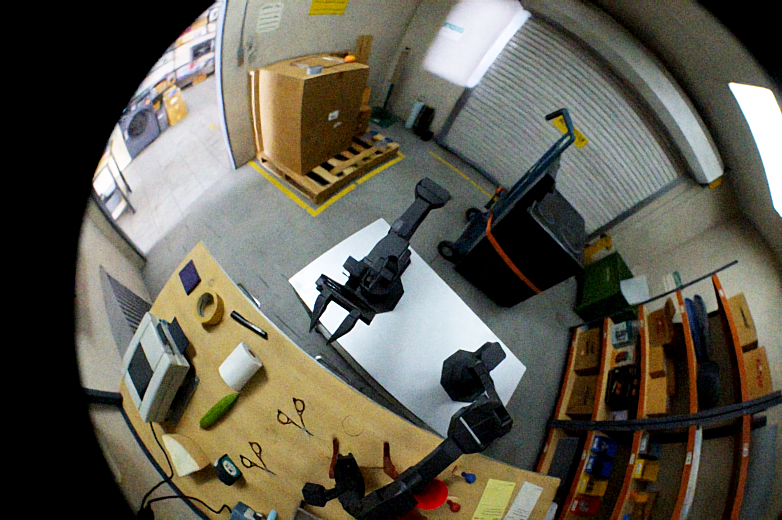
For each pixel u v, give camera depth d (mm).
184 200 774
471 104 1990
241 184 1169
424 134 2457
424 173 2235
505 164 2518
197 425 246
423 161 2306
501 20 953
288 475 358
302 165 1278
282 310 1190
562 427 1723
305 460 402
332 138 1361
